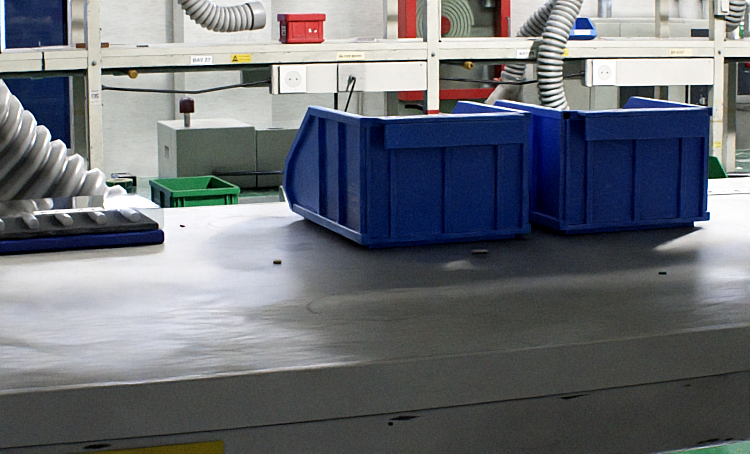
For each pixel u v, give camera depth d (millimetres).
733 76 5202
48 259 773
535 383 573
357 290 688
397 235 802
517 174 822
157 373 536
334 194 842
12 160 962
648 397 593
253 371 539
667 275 717
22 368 542
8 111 972
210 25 4325
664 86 5111
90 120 4099
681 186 857
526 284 699
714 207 948
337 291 686
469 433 568
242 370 541
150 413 523
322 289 691
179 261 766
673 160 856
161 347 577
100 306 654
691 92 7656
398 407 555
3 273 733
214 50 4189
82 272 735
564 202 834
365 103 7677
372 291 686
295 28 4322
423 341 585
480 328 607
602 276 717
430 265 751
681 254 776
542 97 4434
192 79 7081
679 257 767
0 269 744
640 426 594
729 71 5193
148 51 4126
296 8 7477
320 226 880
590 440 587
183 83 7092
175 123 4976
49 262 764
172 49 4148
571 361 577
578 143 833
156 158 7353
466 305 653
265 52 4242
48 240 797
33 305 655
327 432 548
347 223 823
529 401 575
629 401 590
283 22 4362
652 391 593
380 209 796
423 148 800
